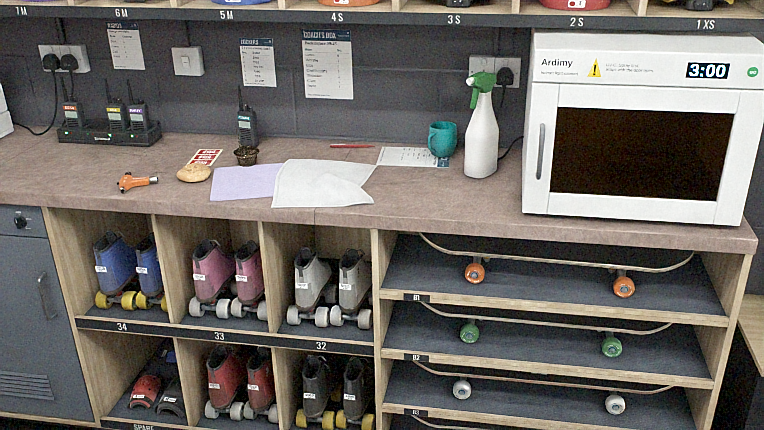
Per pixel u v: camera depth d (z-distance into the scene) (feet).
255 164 6.835
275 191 6.221
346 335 6.718
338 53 6.998
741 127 5.129
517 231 5.667
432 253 6.801
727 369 7.194
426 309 7.089
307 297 6.581
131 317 7.035
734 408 6.917
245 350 8.623
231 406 7.476
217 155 7.048
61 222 6.628
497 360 6.311
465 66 6.852
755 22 5.260
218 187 6.325
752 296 7.336
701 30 5.347
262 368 7.154
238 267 6.610
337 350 6.550
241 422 7.514
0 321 7.123
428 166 6.720
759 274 7.279
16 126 7.930
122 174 6.659
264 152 7.115
